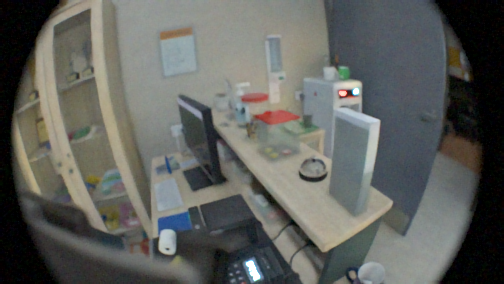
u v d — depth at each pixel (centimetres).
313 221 43.5
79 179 93.0
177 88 134.1
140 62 118.7
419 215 144.4
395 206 139.3
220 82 143.3
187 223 79.3
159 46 119.3
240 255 52.9
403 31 96.8
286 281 43.5
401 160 129.6
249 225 52.8
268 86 156.9
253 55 144.6
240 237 5.3
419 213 146.6
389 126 135.7
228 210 55.4
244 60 143.7
